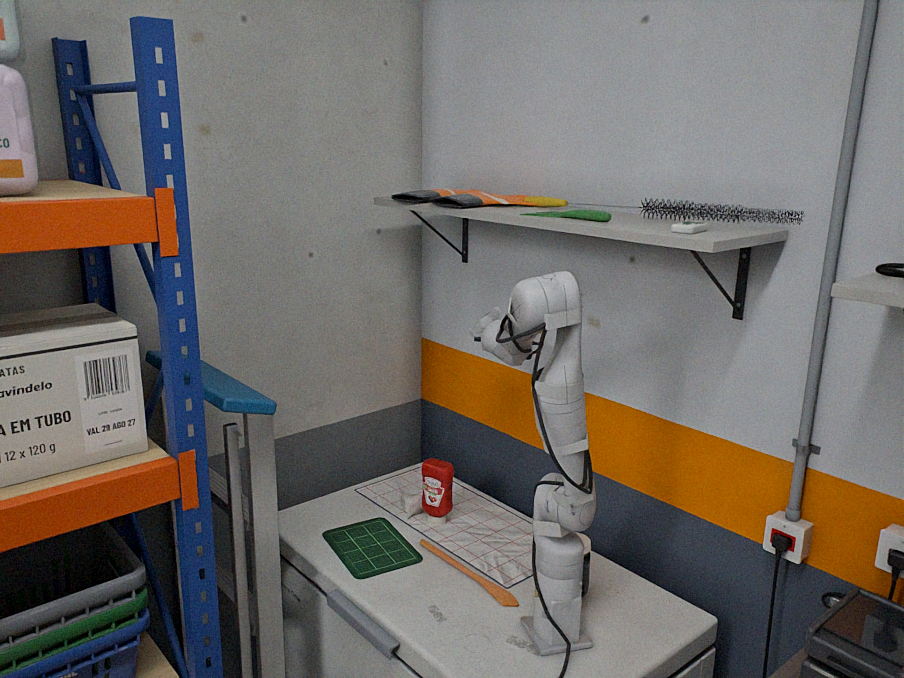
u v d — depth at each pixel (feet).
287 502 7.190
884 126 4.258
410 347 7.773
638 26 5.329
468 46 6.636
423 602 5.392
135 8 5.450
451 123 6.963
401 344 7.687
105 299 5.708
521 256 6.553
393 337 7.600
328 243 6.882
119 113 5.524
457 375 7.490
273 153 6.355
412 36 7.001
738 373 5.169
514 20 6.187
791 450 4.972
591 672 4.729
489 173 6.689
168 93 4.115
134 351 4.553
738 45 4.810
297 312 6.824
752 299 5.006
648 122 5.388
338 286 7.049
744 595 5.419
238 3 5.912
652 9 5.226
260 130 6.239
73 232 3.962
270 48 6.151
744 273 5.005
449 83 6.897
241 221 6.297
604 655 4.883
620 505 6.157
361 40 6.669
